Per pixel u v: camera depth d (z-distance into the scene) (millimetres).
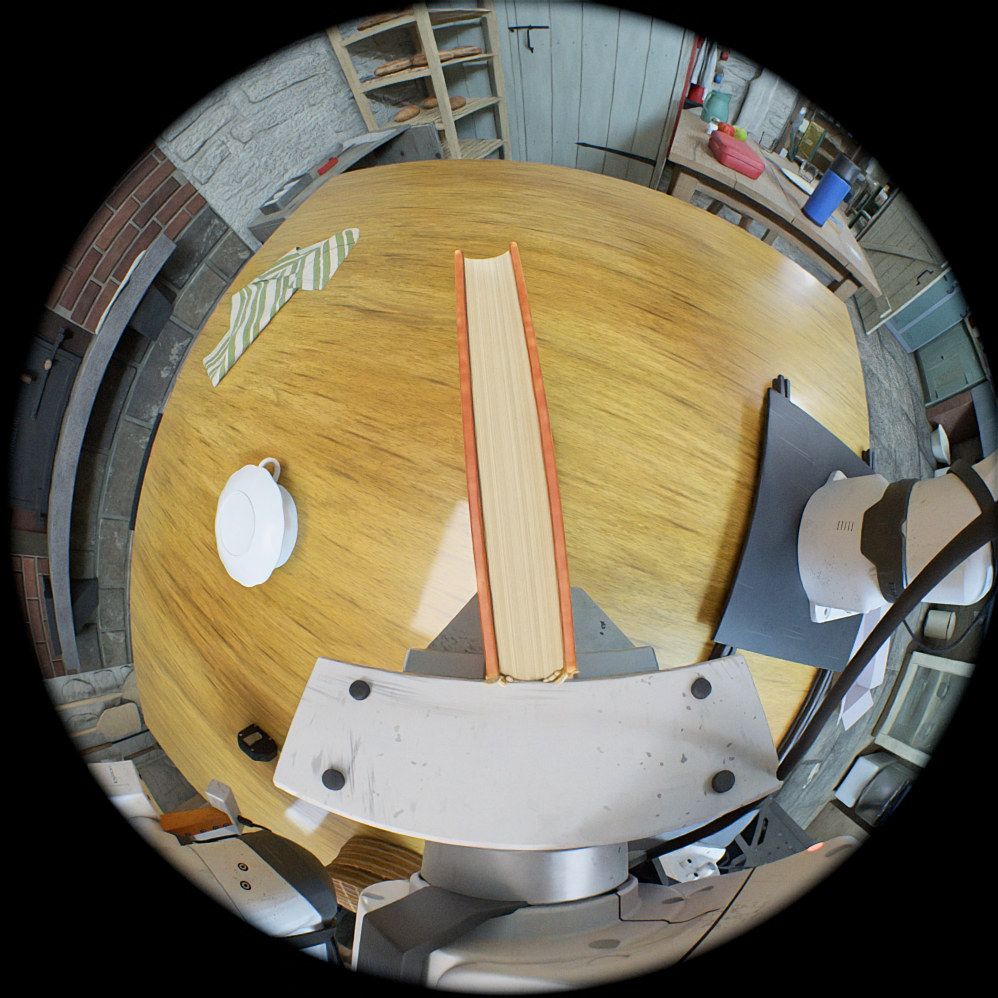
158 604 328
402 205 386
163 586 330
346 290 360
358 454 320
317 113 421
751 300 310
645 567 281
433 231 364
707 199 1208
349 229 380
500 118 860
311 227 409
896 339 948
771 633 232
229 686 296
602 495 294
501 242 349
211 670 302
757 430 287
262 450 335
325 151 636
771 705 238
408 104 699
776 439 259
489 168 389
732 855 548
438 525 302
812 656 219
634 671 85
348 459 320
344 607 299
